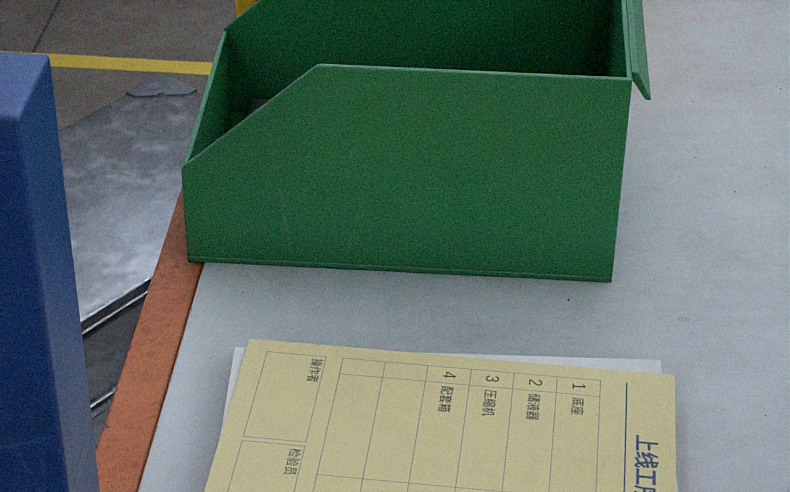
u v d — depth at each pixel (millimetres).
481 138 902
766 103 1101
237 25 1042
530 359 877
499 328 917
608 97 883
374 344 905
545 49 1038
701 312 930
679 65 1137
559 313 928
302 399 849
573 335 913
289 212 937
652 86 1116
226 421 836
